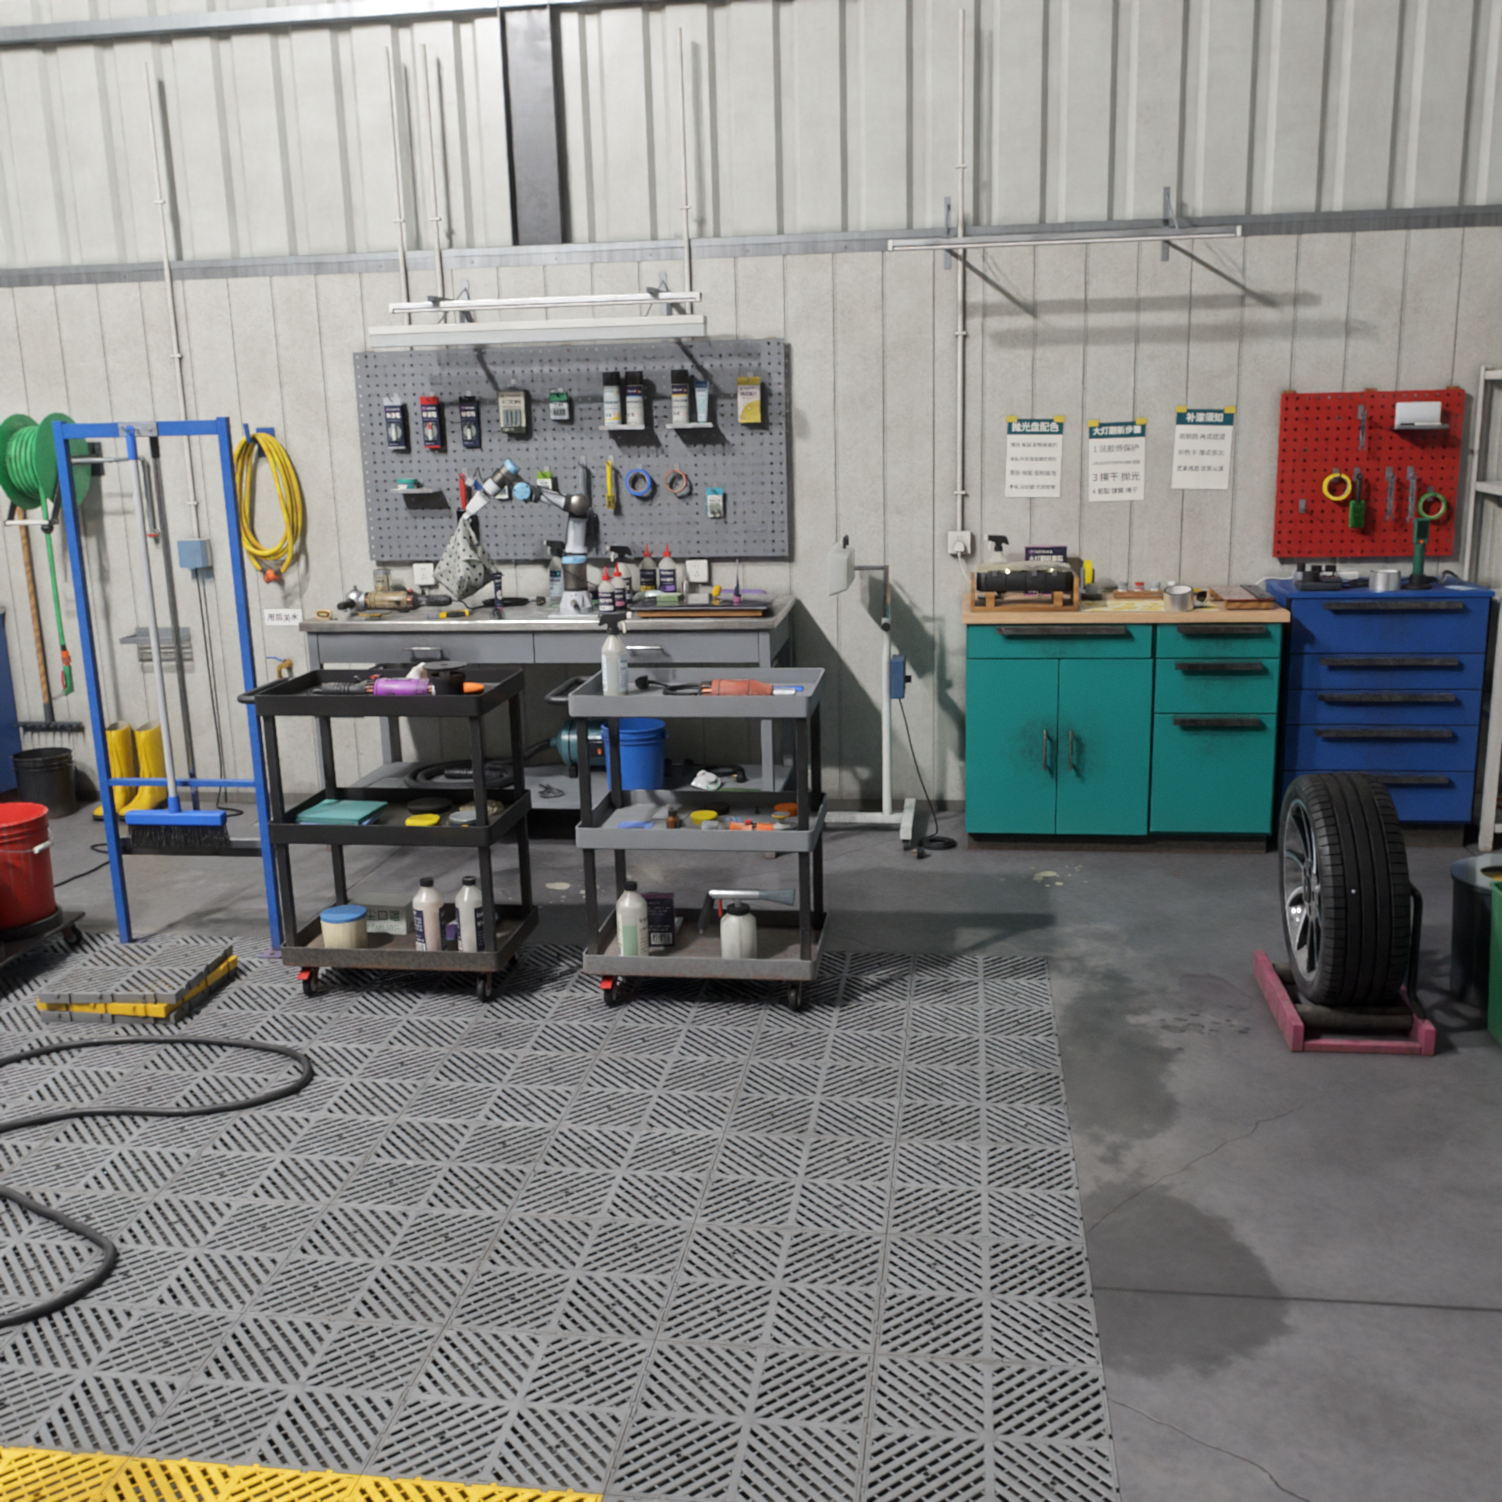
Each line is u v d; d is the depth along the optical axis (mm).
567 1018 4186
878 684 6097
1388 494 5562
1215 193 5570
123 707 6594
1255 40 5445
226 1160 3450
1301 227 5481
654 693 4287
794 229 5836
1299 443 5611
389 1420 2538
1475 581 5682
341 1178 3406
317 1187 3369
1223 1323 2739
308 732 6498
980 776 5514
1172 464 5738
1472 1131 3415
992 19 5565
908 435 5851
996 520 5879
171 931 4981
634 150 5825
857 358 5811
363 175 5996
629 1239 3125
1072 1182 3244
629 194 5866
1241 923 4783
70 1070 3947
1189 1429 2462
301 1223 3166
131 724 6608
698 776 5846
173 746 6604
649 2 5718
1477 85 5391
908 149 5692
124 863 5756
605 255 5853
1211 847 5513
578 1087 3760
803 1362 2693
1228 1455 2399
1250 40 5435
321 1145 3506
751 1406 2549
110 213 6172
